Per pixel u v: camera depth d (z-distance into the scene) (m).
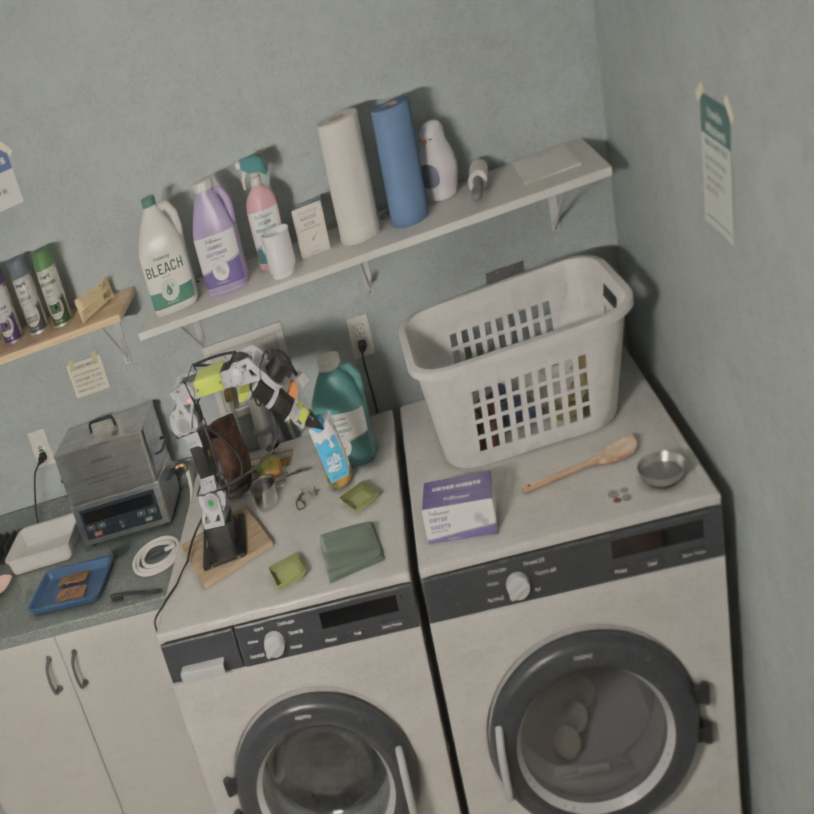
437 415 2.190
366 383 2.731
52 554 2.810
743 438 1.743
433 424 2.475
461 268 2.554
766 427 1.610
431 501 2.028
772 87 1.329
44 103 2.534
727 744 2.056
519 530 1.963
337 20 2.345
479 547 1.968
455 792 2.225
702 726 2.026
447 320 2.405
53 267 2.595
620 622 1.969
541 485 2.055
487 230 2.503
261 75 2.424
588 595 1.954
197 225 2.388
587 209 2.444
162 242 2.400
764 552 1.745
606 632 1.964
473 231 2.509
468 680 2.086
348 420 2.393
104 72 2.478
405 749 2.154
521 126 2.384
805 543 1.530
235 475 2.509
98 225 2.652
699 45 1.589
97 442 2.674
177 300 2.454
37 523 3.063
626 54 2.047
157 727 2.659
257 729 2.188
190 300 2.457
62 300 2.624
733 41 1.439
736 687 2.116
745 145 1.468
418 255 2.556
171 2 2.384
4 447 2.999
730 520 1.922
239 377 2.098
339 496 2.356
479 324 2.397
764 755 1.994
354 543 2.129
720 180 1.607
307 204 2.378
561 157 2.286
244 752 2.218
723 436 1.863
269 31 2.378
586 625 1.992
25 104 2.542
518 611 1.994
